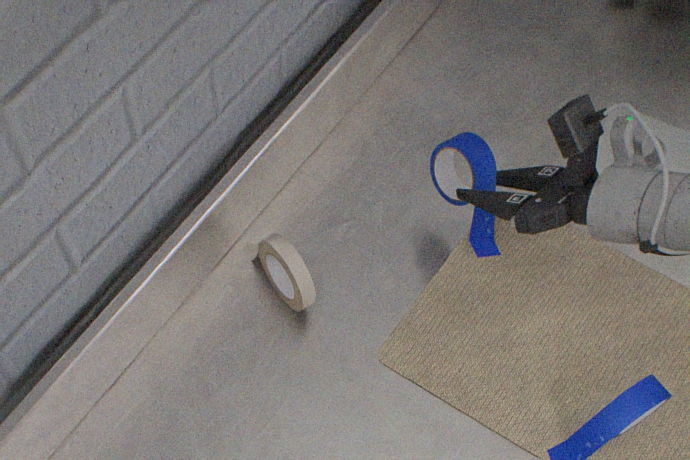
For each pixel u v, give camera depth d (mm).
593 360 913
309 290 872
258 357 912
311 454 871
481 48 1081
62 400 817
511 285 947
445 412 891
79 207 787
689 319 933
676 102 1052
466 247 965
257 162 894
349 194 994
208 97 875
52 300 838
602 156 1015
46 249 779
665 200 693
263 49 918
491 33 1091
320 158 1013
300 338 922
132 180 839
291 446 874
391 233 974
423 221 981
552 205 783
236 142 989
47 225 759
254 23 871
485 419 885
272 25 905
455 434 882
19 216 717
